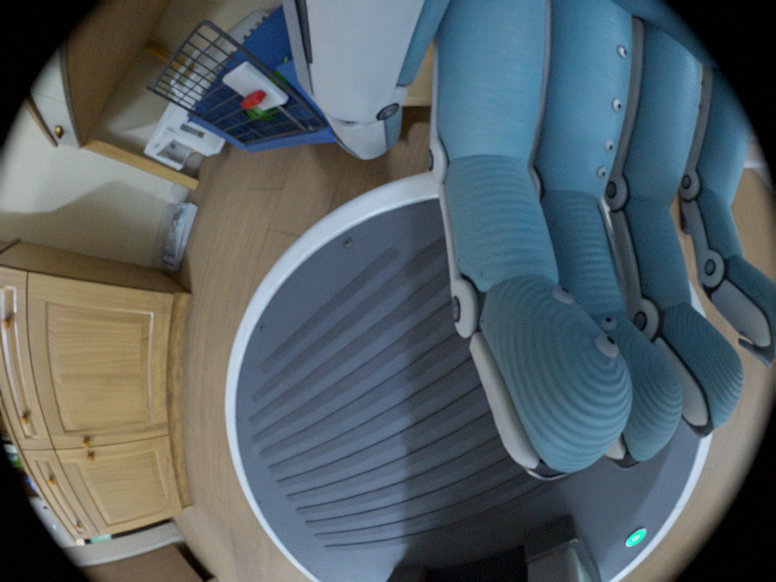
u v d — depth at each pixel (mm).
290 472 195
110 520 285
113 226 633
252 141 338
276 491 202
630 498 77
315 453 184
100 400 416
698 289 199
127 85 394
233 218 694
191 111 238
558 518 101
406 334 164
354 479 167
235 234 677
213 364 672
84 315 370
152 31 252
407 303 166
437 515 138
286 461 196
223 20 374
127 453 490
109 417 442
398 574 131
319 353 192
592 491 96
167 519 1138
